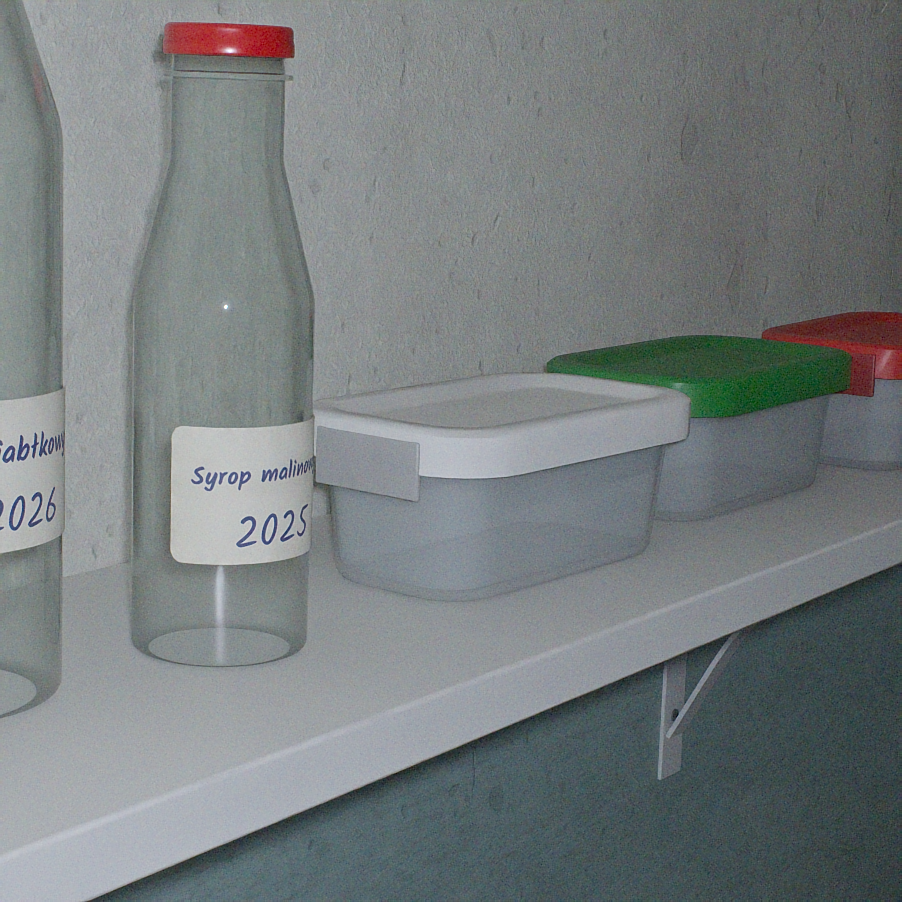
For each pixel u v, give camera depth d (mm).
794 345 1046
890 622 1490
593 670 744
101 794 560
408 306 962
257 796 594
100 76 782
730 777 1307
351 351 931
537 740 1107
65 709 633
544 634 739
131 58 794
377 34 917
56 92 765
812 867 1432
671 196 1151
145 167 808
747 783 1329
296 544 687
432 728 664
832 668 1416
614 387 886
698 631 807
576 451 793
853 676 1448
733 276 1224
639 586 815
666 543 894
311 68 883
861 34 1324
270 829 927
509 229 1023
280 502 678
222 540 671
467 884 1069
